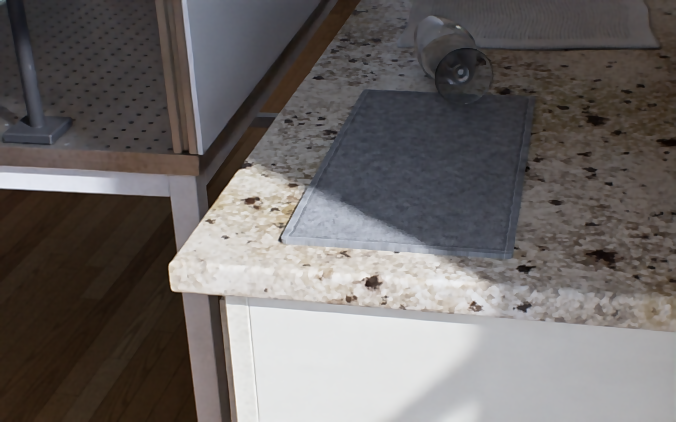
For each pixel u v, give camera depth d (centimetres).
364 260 79.8
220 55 122.6
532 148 97.8
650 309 74.1
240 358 85.1
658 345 76.6
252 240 83.3
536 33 128.2
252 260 80.4
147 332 240.6
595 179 91.3
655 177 91.2
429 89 113.0
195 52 113.9
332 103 110.2
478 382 81.3
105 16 170.6
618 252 79.6
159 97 135.7
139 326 243.0
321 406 85.6
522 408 81.6
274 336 83.4
